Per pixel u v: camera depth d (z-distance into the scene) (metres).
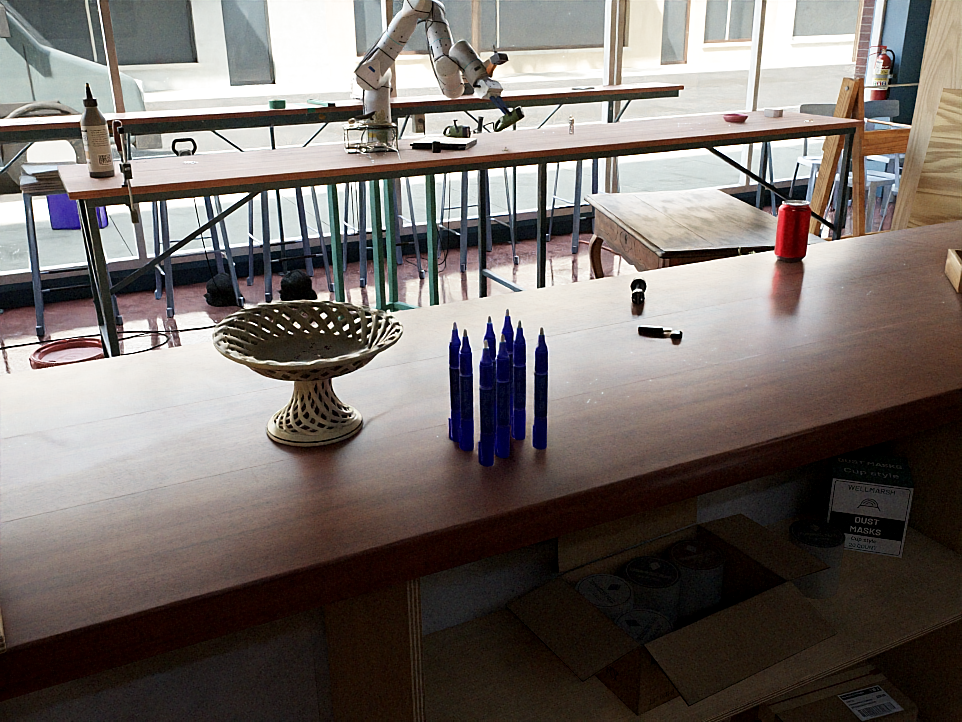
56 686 1.353
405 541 0.951
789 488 1.964
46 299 5.453
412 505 1.016
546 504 1.021
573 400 1.281
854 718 1.801
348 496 1.037
